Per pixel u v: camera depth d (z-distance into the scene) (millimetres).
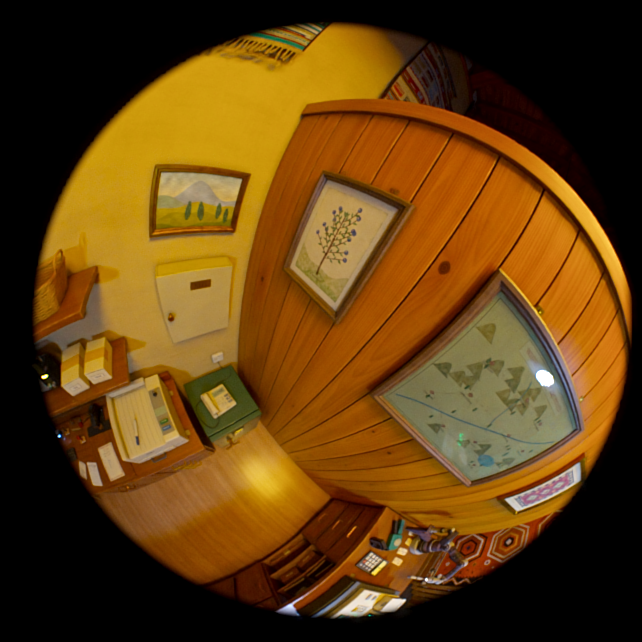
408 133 213
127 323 393
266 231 605
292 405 846
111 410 282
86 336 199
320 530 645
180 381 884
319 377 620
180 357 776
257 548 450
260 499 886
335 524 636
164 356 667
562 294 122
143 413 432
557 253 113
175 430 478
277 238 572
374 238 353
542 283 154
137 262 328
